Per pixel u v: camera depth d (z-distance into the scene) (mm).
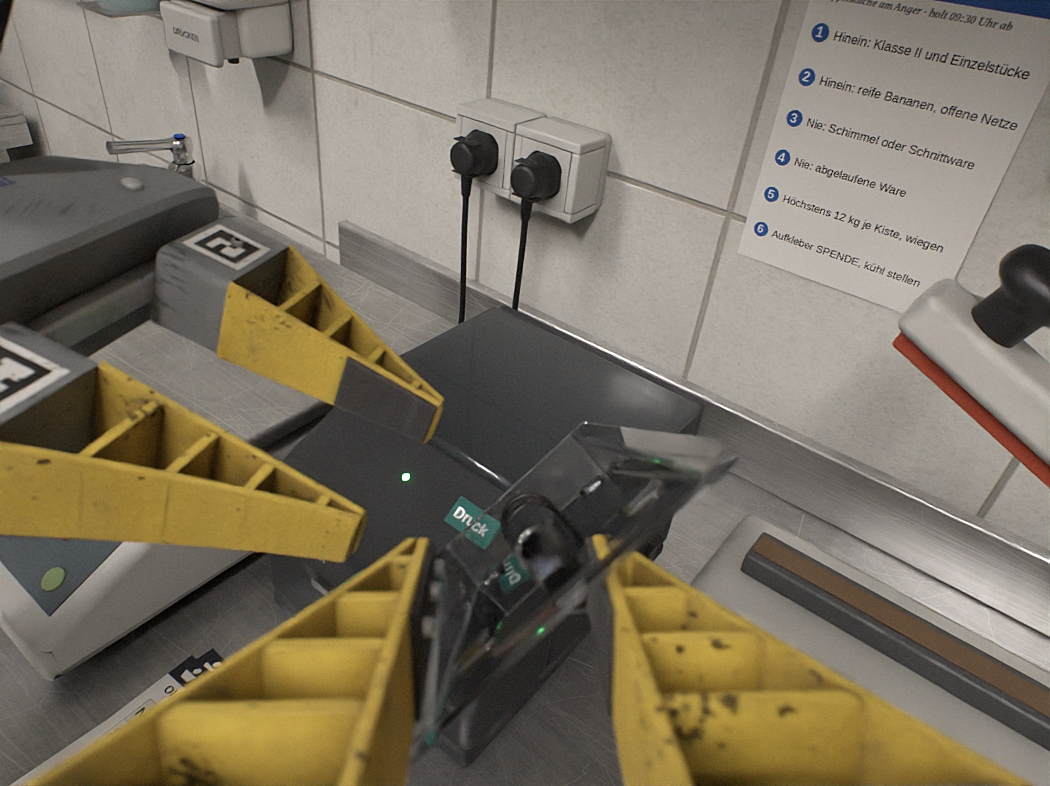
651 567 122
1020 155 454
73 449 174
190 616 482
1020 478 531
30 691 433
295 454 433
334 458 426
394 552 130
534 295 750
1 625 439
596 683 469
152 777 85
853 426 594
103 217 197
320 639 100
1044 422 323
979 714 405
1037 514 535
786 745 87
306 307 226
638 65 581
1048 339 485
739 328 621
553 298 736
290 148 900
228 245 223
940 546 552
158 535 163
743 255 592
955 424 544
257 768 86
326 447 432
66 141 1281
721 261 606
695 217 604
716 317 630
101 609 423
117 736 80
